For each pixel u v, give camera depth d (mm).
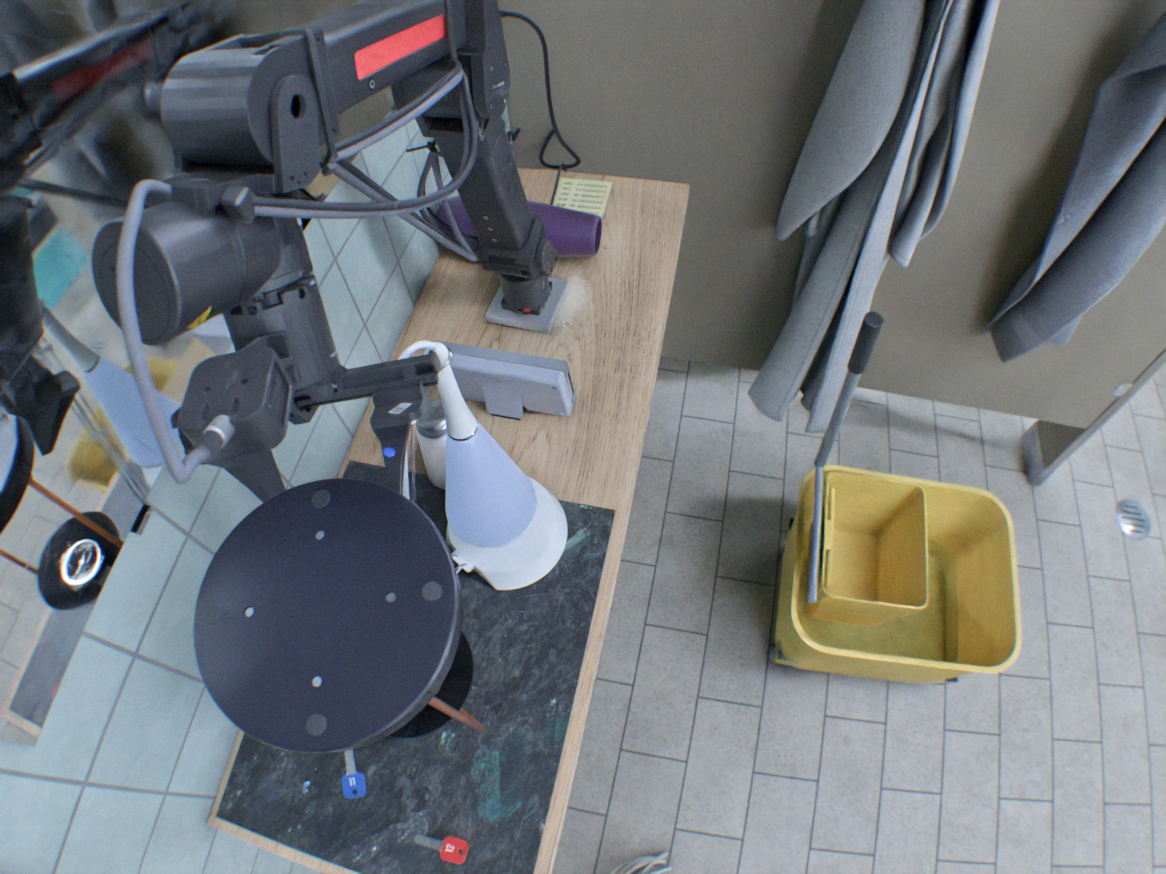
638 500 1676
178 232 252
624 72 948
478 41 450
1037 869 1112
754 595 1523
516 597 647
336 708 315
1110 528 1529
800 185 934
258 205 279
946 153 799
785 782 1286
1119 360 1159
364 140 341
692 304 1369
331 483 388
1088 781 1196
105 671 405
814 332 1129
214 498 521
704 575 1558
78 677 379
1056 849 1128
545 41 860
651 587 1550
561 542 664
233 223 280
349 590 350
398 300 824
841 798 1255
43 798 343
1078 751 1237
